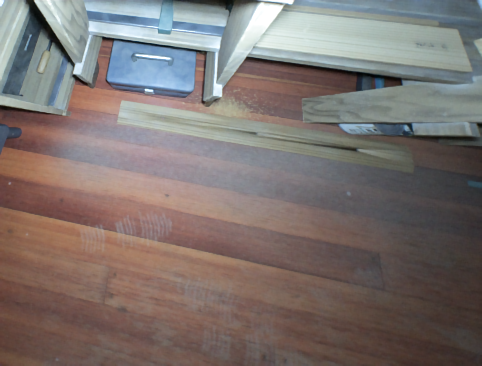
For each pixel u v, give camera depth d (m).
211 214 0.518
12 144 0.588
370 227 0.499
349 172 0.538
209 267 0.485
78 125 0.598
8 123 0.607
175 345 0.445
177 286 0.476
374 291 0.462
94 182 0.550
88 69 0.397
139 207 0.528
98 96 0.624
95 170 0.559
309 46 0.321
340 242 0.492
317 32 0.328
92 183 0.549
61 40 0.268
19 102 0.366
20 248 0.509
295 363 0.430
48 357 0.445
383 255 0.481
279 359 0.433
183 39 0.353
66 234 0.515
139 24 0.349
